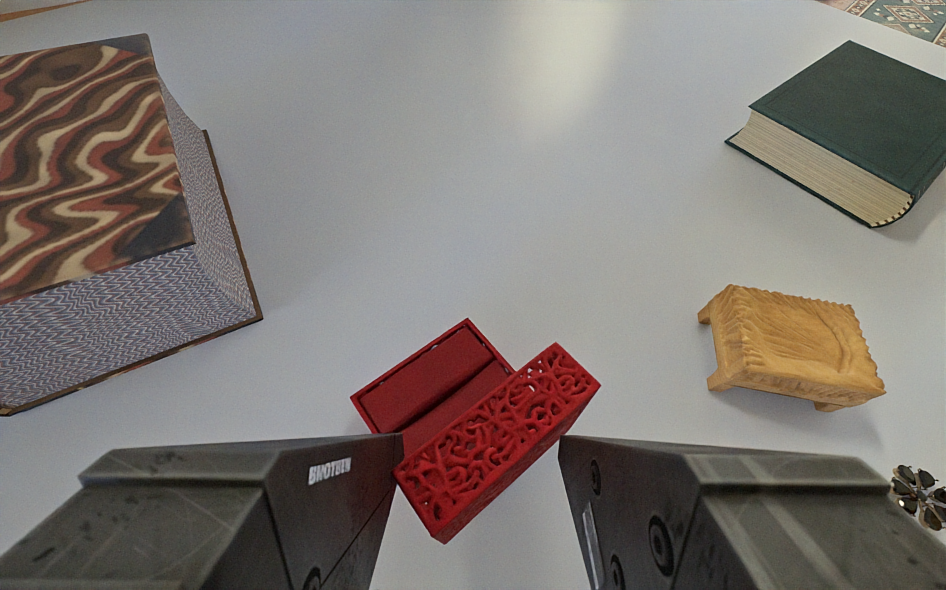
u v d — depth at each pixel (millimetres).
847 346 204
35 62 229
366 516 96
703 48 438
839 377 192
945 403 226
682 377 225
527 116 352
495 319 239
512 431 129
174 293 188
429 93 363
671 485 57
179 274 181
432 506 116
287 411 203
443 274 255
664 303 252
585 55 415
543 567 174
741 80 405
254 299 234
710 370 229
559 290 253
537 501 187
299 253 258
